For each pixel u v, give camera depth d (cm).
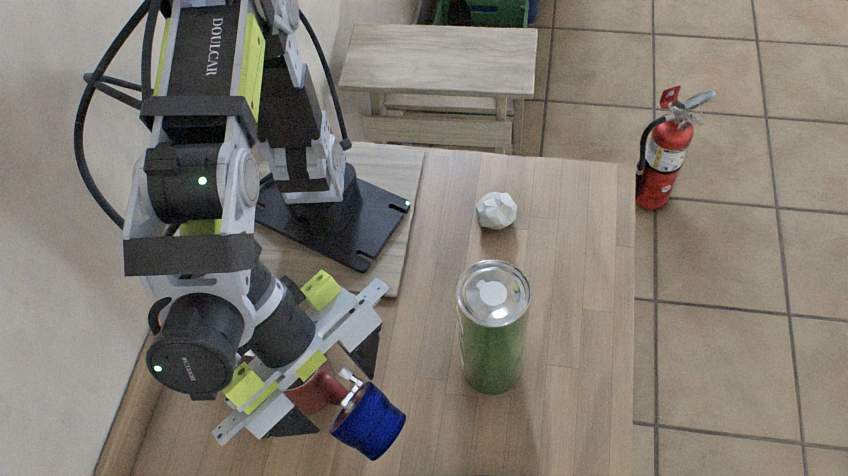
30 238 64.6
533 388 85.6
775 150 211.5
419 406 85.4
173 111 51.9
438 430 83.7
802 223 197.7
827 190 202.8
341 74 145.2
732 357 178.7
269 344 59.0
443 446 82.7
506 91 139.2
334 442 83.8
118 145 76.8
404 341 90.0
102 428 79.1
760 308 185.2
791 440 166.9
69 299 71.1
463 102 169.1
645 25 243.1
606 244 95.4
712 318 184.7
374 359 68.1
